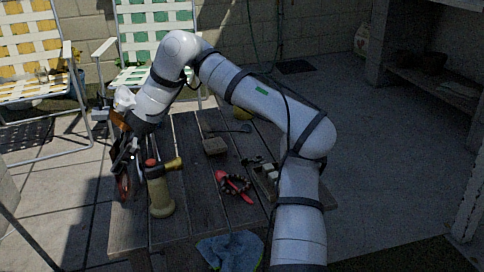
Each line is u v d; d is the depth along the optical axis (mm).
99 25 2985
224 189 841
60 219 1689
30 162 2114
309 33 3515
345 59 3495
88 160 2123
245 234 1301
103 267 1436
